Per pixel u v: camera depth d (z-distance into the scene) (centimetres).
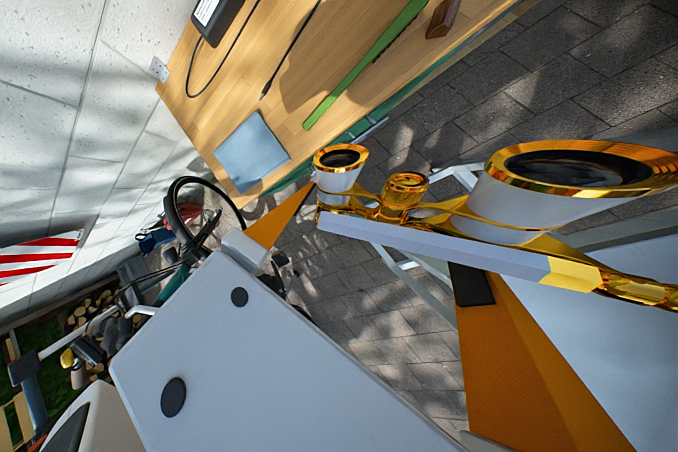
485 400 5.4
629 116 53.4
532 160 5.4
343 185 9.4
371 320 97.1
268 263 126.3
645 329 18.1
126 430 6.4
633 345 18.6
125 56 40.6
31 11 28.4
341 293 103.3
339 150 9.8
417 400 91.2
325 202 11.1
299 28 29.5
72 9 30.5
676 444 18.1
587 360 20.1
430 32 21.6
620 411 19.5
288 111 32.3
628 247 18.0
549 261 5.4
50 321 192.2
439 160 75.3
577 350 20.4
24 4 27.5
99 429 5.6
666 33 49.2
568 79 57.7
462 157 71.8
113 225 113.4
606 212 57.4
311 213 106.0
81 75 39.0
